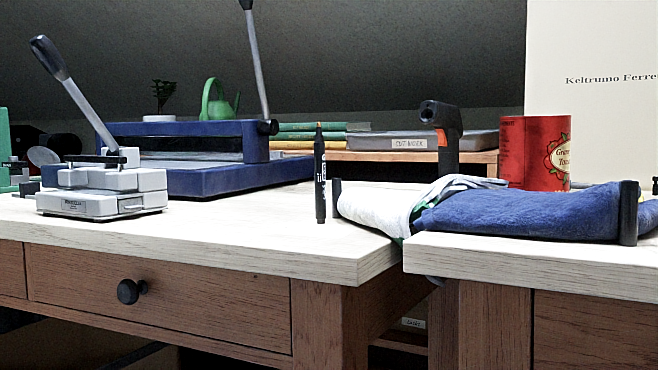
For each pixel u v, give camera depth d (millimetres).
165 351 1251
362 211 651
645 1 782
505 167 738
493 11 1397
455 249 484
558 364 494
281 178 1109
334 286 595
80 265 799
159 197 812
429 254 497
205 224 722
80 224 743
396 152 1181
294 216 768
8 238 803
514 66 1560
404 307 815
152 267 729
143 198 791
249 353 668
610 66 810
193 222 739
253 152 1026
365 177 1513
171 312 721
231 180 974
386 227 606
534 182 712
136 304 752
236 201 927
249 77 1966
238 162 1055
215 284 680
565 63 838
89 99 2475
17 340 1327
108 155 839
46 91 2516
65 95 2502
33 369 1365
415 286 852
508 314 509
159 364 1237
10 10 1980
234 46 1819
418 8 1452
